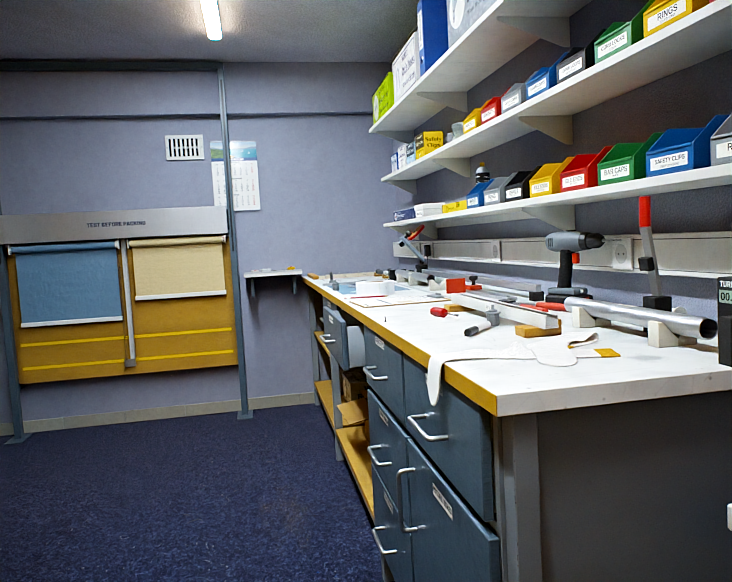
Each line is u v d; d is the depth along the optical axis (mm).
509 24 1842
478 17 1957
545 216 1905
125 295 3867
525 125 2036
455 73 2455
